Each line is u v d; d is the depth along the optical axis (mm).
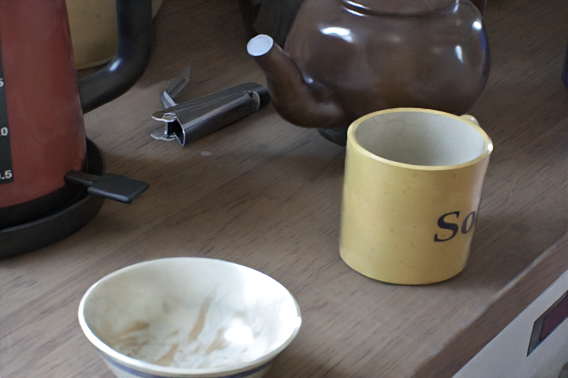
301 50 1011
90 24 1087
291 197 981
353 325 853
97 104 976
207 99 1066
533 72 1181
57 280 877
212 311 815
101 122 1062
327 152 1040
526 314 1010
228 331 809
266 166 1017
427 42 981
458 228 877
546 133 1086
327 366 816
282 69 948
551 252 942
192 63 1160
